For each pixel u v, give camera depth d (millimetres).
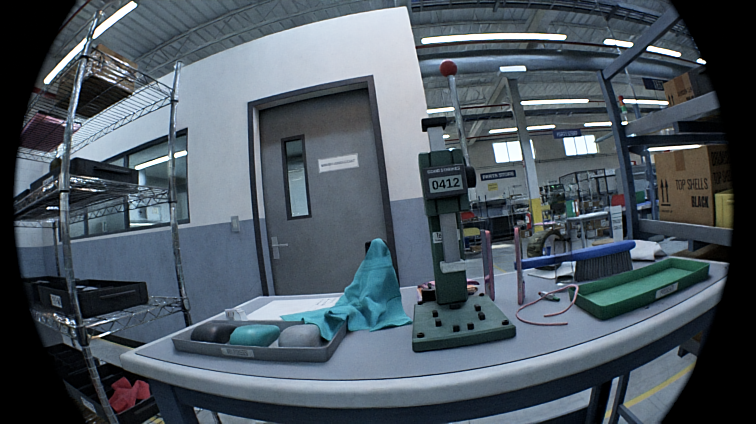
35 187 568
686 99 596
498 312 486
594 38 5413
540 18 3955
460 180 489
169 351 448
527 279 757
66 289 698
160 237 2496
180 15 3767
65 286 708
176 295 2447
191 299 2422
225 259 2387
